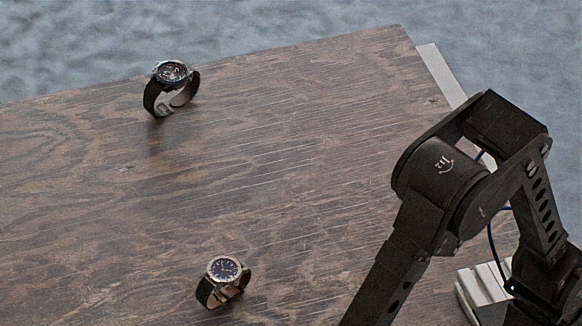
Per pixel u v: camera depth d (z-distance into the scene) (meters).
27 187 2.185
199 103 2.312
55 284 2.077
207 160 2.238
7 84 3.643
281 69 2.368
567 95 3.724
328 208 2.191
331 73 2.369
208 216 2.169
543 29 3.872
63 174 2.205
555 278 1.818
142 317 2.049
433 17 3.878
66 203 2.170
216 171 2.225
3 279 2.077
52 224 2.144
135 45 3.753
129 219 2.158
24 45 3.731
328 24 3.840
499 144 1.540
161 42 3.765
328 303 2.082
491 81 3.740
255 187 2.209
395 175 1.524
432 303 2.091
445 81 2.376
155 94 2.246
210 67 2.363
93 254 2.114
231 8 3.858
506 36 3.848
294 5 3.878
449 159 1.505
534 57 3.804
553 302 1.855
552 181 3.539
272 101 2.323
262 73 2.360
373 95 2.343
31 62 3.695
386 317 1.551
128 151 2.241
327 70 2.373
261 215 2.176
